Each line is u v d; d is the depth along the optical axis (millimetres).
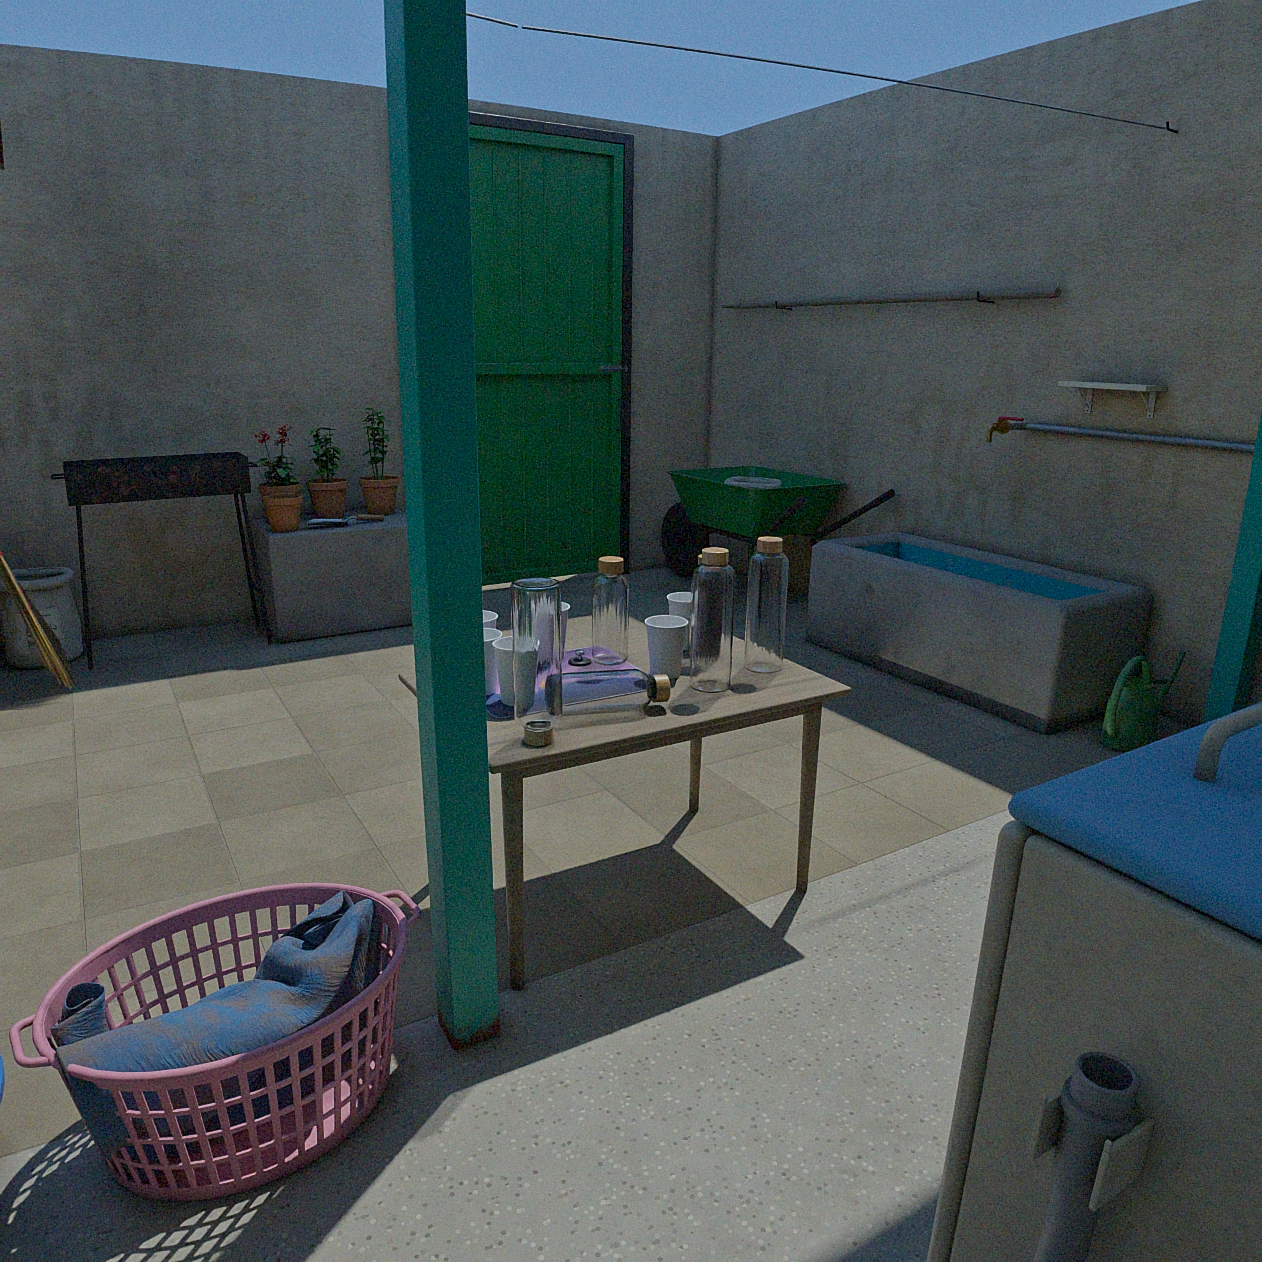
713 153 4401
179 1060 1166
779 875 2005
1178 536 2795
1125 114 2729
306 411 3757
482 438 4165
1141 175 2719
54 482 3354
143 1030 1169
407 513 1287
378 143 3629
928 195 3406
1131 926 472
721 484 3887
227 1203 1193
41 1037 1136
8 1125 1298
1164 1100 466
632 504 4674
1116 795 529
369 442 3788
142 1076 1081
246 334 3566
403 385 1228
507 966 1695
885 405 3746
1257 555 2493
